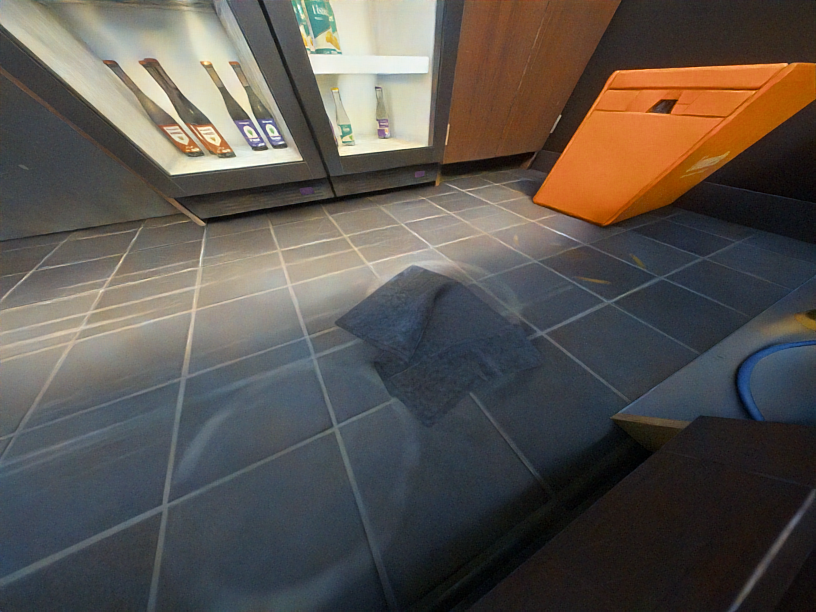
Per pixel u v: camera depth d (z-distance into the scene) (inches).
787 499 3.73
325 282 17.02
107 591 6.67
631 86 15.87
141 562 7.07
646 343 12.71
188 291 16.57
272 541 7.36
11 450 9.35
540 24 20.10
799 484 3.87
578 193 22.55
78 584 6.78
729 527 3.71
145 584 6.76
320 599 6.51
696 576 3.31
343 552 7.17
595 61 25.37
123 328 14.12
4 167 18.25
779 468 4.25
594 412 10.10
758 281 16.44
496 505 7.90
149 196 23.81
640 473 5.57
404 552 7.14
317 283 16.95
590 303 15.01
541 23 20.02
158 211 25.36
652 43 21.56
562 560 4.38
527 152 36.00
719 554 3.44
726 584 3.10
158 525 7.69
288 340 13.24
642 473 5.54
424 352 12.21
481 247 20.32
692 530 3.90
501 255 19.34
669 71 14.25
